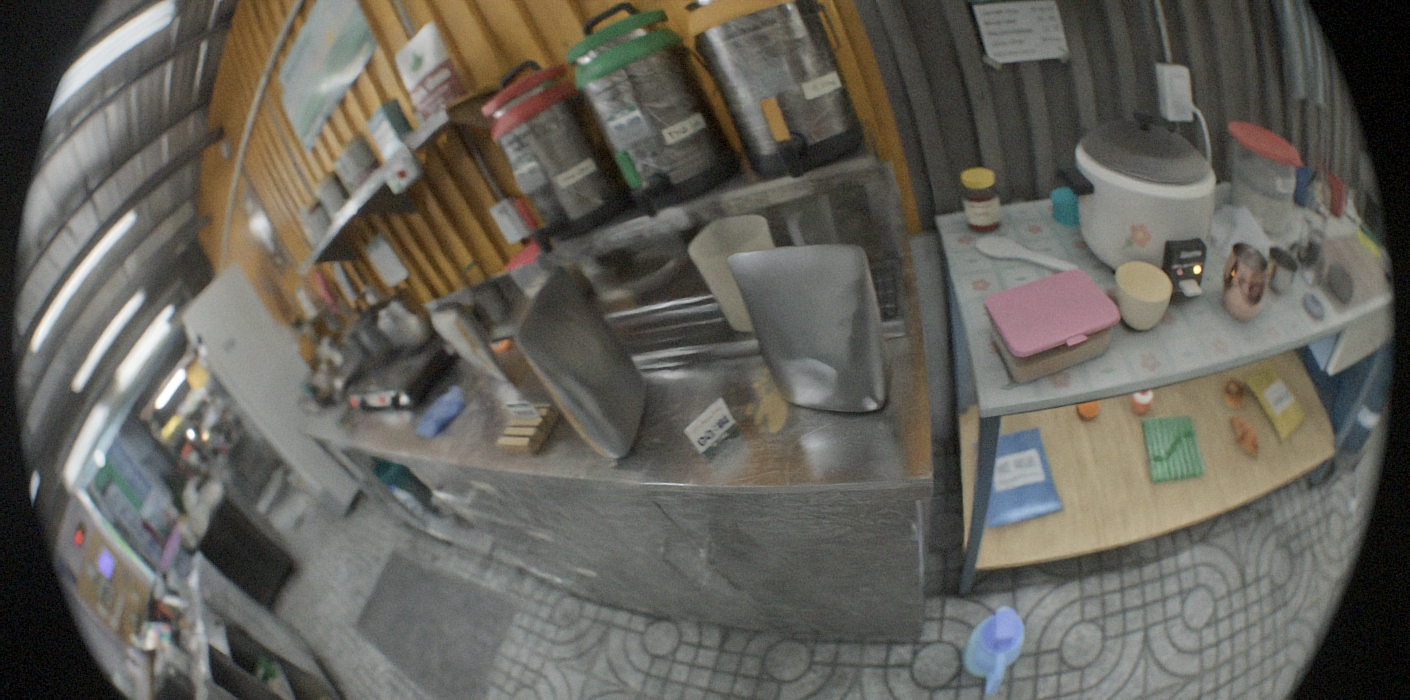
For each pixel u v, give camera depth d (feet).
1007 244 2.194
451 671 4.009
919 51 2.206
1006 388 1.579
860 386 1.500
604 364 1.906
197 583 2.424
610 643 3.941
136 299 4.320
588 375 1.795
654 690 3.362
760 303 1.537
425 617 4.877
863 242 2.575
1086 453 2.744
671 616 4.007
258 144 4.368
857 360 1.434
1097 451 2.688
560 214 2.633
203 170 5.439
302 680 3.180
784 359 1.588
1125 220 1.370
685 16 2.443
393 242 4.724
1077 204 1.974
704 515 1.927
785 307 1.482
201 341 5.010
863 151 2.004
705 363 2.294
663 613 3.677
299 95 3.464
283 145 4.144
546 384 1.685
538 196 2.622
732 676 3.266
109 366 4.414
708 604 3.012
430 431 2.904
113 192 2.169
